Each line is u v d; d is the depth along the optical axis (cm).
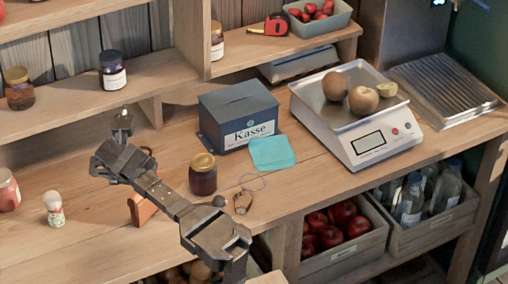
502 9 218.5
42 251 175.0
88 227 181.4
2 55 189.4
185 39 204.7
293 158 201.5
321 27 217.5
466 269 265.4
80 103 193.6
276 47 214.6
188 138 207.3
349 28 223.5
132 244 177.8
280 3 226.7
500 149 225.1
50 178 194.0
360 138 198.3
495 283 283.7
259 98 202.5
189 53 205.2
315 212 240.9
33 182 192.7
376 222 230.9
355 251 225.6
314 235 233.4
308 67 226.6
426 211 250.6
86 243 177.5
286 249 198.9
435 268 281.9
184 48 207.6
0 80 193.6
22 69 188.3
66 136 206.9
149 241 178.7
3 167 196.7
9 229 179.9
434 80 229.1
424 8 224.1
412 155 203.9
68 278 169.2
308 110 205.6
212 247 132.6
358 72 217.6
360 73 217.2
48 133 207.7
